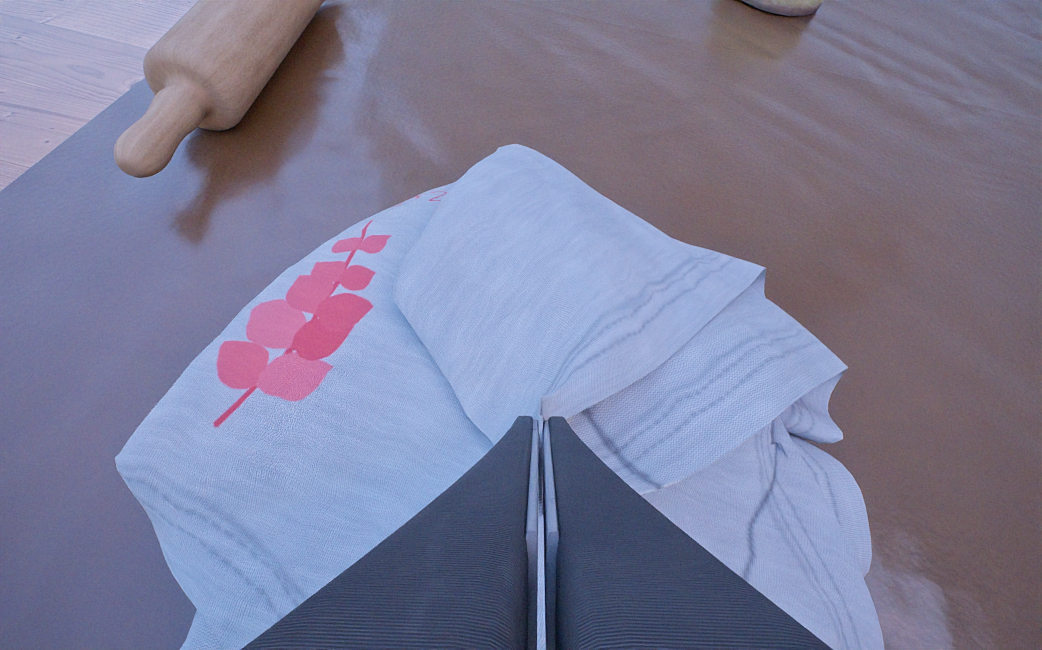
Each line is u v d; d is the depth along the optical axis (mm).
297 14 265
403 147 248
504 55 304
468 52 302
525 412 118
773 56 334
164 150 200
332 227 215
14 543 140
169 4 302
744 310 161
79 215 206
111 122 238
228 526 115
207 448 118
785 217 245
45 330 176
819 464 149
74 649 128
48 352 172
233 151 235
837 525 135
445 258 136
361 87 272
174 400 122
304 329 138
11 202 206
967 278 233
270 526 117
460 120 264
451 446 122
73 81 254
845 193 260
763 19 363
